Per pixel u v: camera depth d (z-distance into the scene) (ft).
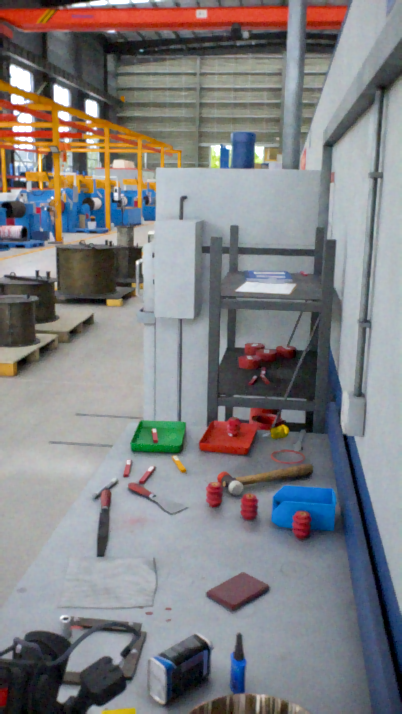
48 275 26.971
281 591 4.954
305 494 6.126
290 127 12.793
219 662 4.198
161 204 12.948
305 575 5.167
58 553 5.410
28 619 4.579
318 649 4.335
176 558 5.370
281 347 10.865
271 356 10.442
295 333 13.205
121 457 7.358
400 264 4.224
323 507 5.794
